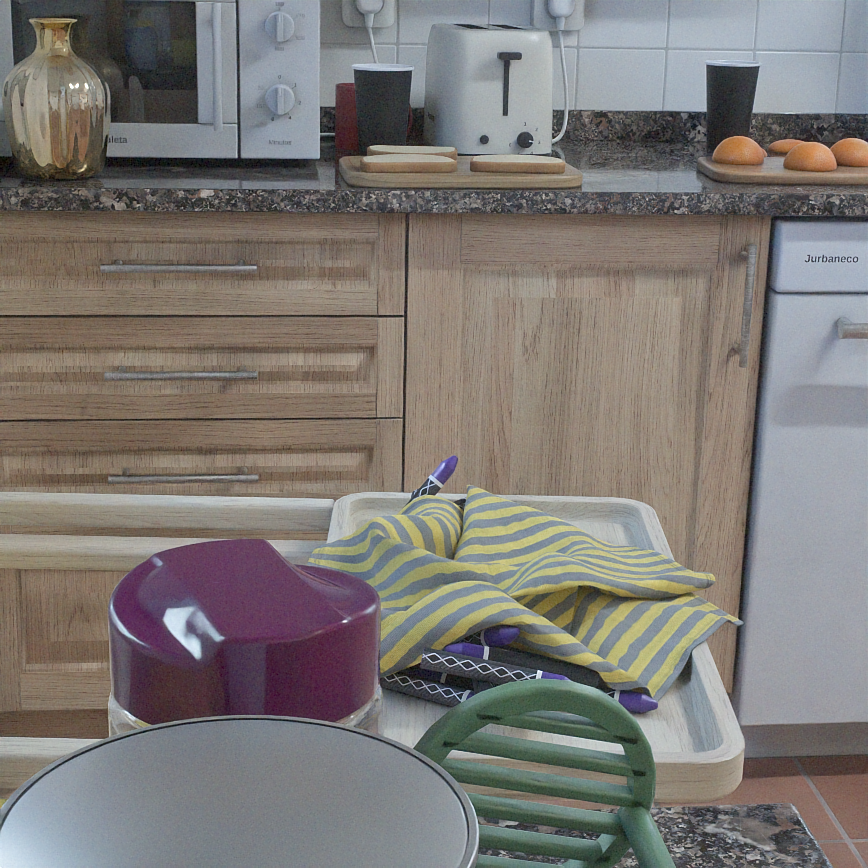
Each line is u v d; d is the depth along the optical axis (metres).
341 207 2.097
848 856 2.261
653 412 2.265
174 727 0.364
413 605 0.965
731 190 2.164
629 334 2.229
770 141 2.740
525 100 2.340
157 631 0.482
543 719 0.498
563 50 2.634
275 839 0.320
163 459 2.218
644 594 1.055
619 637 1.016
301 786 0.340
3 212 2.095
